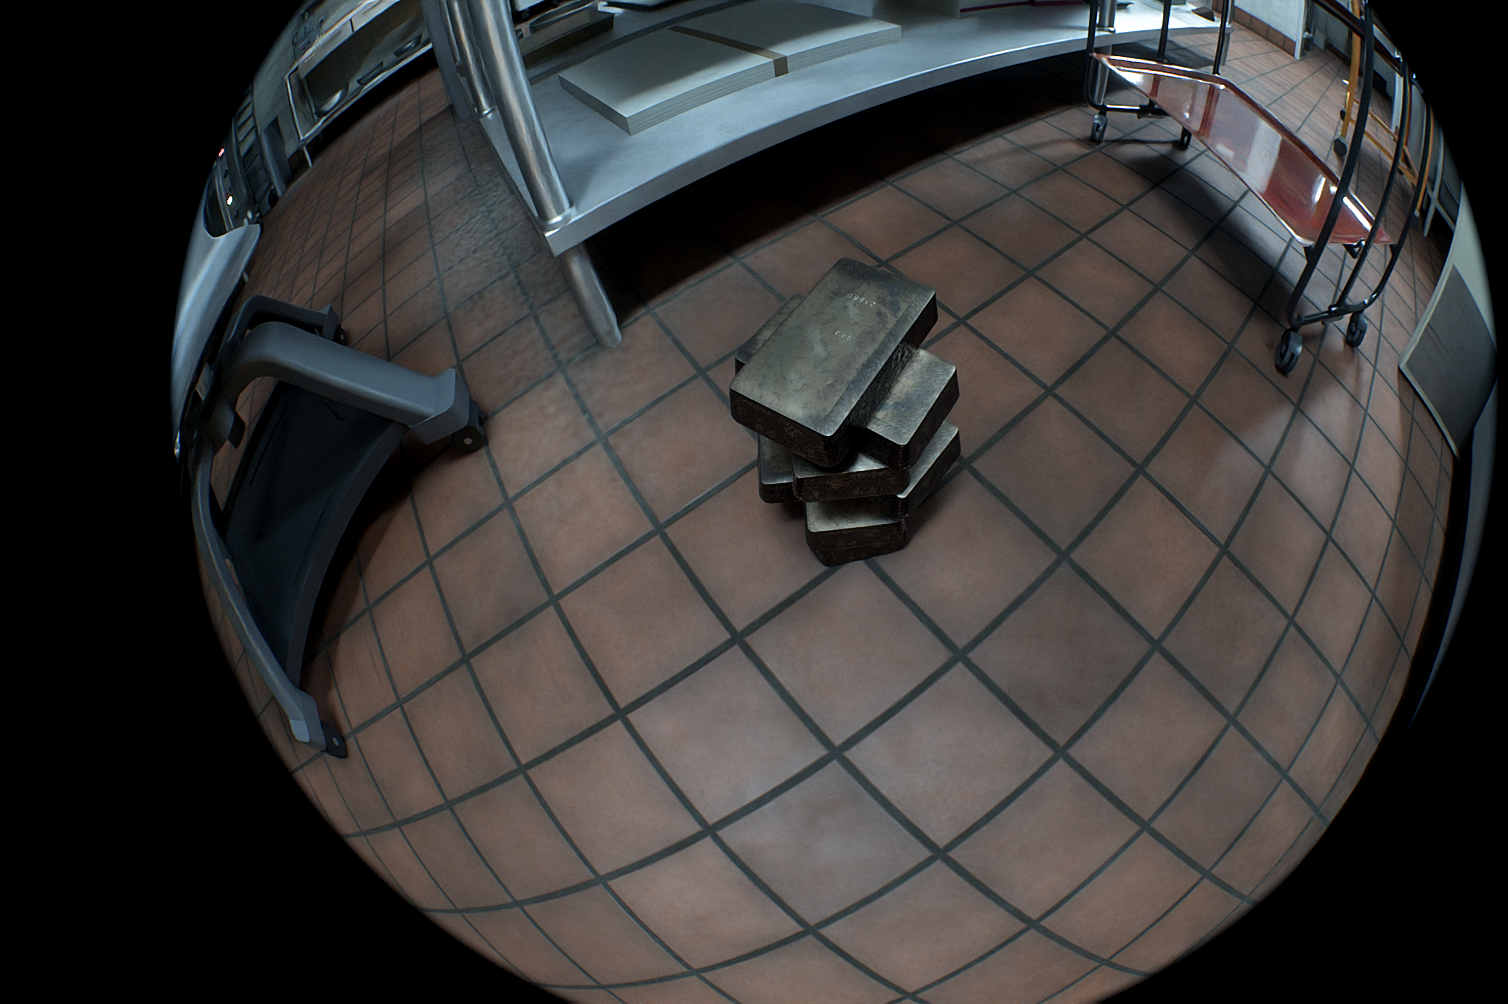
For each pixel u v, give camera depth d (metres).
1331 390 0.657
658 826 0.412
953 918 0.337
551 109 0.839
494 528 0.615
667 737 0.474
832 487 0.454
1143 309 0.769
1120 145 1.064
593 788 0.433
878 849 0.398
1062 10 1.101
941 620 0.539
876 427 0.425
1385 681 0.348
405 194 1.224
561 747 0.459
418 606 0.545
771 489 0.527
